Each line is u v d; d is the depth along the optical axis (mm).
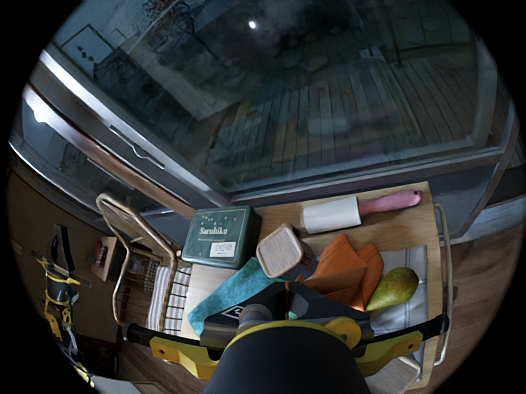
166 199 656
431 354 184
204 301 404
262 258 339
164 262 1177
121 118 377
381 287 264
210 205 755
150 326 922
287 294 153
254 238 465
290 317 144
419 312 238
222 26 220
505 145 241
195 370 66
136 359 1338
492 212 624
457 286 615
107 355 1429
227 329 90
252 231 462
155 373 1165
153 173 573
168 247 780
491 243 575
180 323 829
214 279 488
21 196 977
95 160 497
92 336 1303
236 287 408
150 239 956
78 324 1220
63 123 354
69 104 347
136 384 905
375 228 353
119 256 1906
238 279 410
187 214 747
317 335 60
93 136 416
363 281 298
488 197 408
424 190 328
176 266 775
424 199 321
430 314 225
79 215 1570
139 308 1654
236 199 645
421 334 67
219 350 79
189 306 484
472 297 534
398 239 319
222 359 57
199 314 380
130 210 710
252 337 62
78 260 1475
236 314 105
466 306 534
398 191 359
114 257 1850
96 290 1559
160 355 75
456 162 339
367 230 360
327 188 511
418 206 323
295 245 320
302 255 307
